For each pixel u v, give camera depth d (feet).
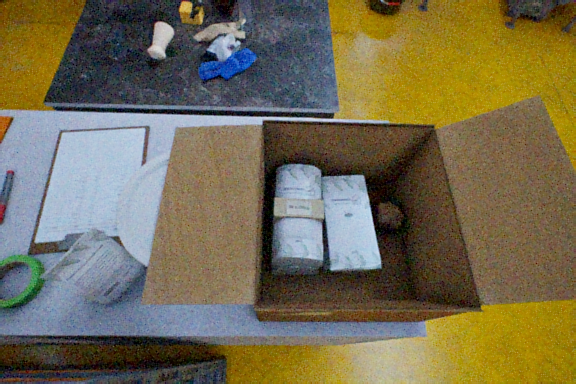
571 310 5.789
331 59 4.450
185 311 2.182
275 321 2.128
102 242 1.819
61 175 2.587
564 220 1.491
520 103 1.795
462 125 1.936
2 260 2.202
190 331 2.128
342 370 5.204
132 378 1.517
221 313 2.186
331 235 2.219
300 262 2.056
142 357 5.163
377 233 2.480
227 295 1.530
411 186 2.353
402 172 2.521
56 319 2.125
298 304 1.687
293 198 2.192
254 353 5.259
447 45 8.859
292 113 4.165
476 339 5.502
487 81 8.300
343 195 2.360
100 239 1.806
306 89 4.180
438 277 1.941
